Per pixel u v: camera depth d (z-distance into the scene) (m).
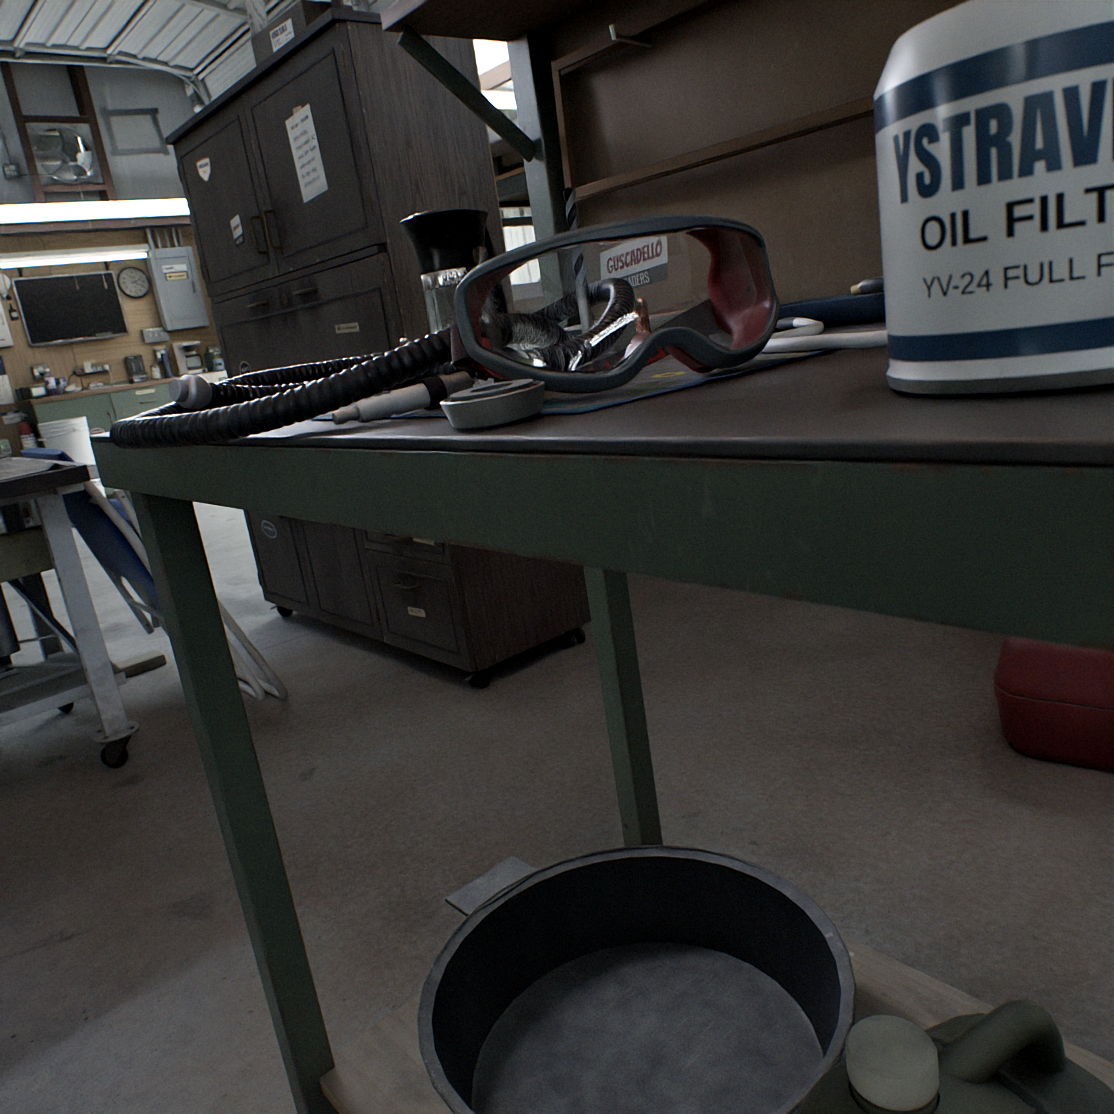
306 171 2.277
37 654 3.335
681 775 1.800
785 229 0.841
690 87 0.877
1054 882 1.339
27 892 1.741
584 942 1.040
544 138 1.009
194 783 2.094
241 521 5.495
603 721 2.088
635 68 0.920
